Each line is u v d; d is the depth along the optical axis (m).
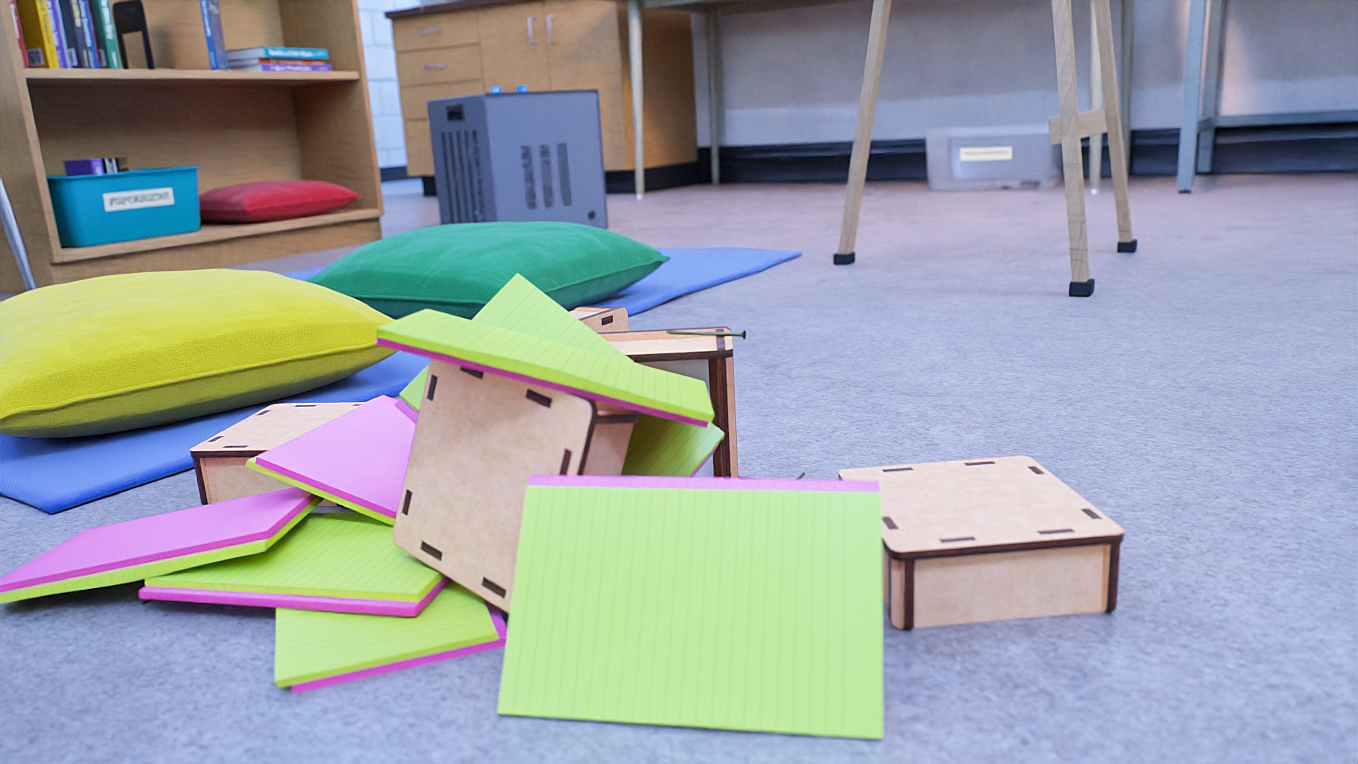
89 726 0.518
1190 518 0.692
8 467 0.928
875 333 1.312
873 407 0.990
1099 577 0.568
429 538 0.623
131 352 0.972
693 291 1.686
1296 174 3.227
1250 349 1.125
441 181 2.818
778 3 3.917
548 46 3.976
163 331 1.000
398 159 6.231
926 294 1.560
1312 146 3.215
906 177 3.917
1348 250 1.739
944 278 1.692
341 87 2.739
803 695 0.481
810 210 2.971
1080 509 0.591
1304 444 0.821
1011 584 0.565
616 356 0.687
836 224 2.573
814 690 0.481
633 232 2.659
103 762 0.487
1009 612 0.570
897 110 3.887
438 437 0.619
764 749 0.468
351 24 2.664
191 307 1.042
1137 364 1.090
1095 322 1.302
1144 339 1.198
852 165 1.841
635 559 0.522
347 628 0.585
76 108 2.350
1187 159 2.796
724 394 0.706
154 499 0.848
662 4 3.550
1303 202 2.468
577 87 3.952
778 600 0.501
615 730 0.489
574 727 0.493
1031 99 3.628
